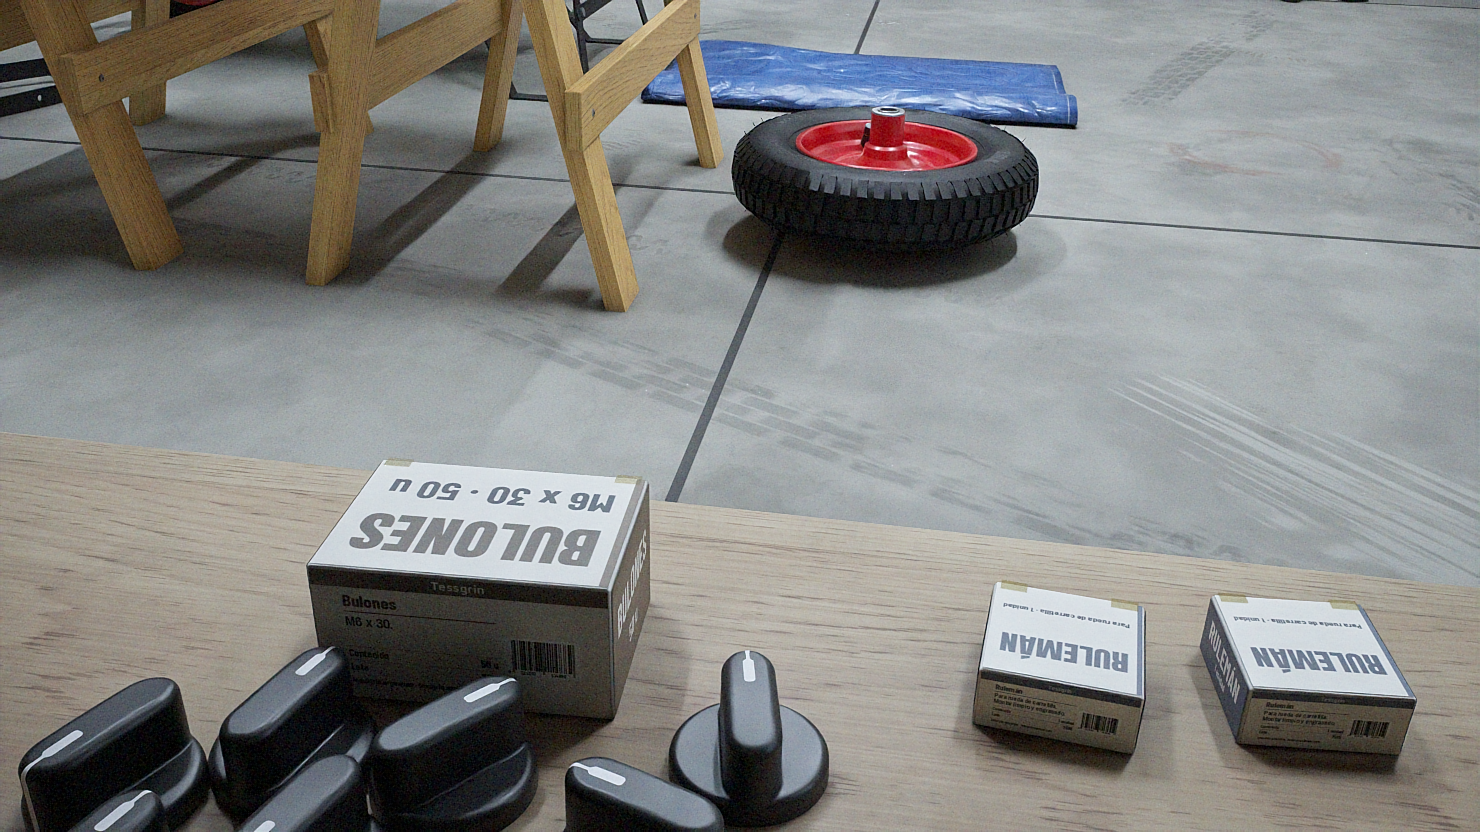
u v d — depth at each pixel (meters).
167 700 0.343
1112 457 1.149
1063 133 2.097
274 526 0.463
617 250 1.404
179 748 0.349
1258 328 1.413
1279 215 1.756
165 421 1.162
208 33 1.607
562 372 1.271
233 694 0.382
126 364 1.262
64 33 1.383
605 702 0.373
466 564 0.364
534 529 0.381
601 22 2.793
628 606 0.386
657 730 0.373
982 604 0.432
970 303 1.454
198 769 0.345
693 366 1.291
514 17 1.851
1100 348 1.355
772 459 1.129
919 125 1.676
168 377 1.239
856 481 1.100
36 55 2.378
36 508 0.469
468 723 0.337
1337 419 1.225
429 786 0.335
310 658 0.358
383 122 2.049
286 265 1.501
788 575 0.444
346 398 1.210
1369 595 0.443
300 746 0.346
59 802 0.322
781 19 2.876
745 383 1.260
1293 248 1.641
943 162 1.639
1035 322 1.412
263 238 1.577
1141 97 2.324
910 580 0.443
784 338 1.357
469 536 0.377
